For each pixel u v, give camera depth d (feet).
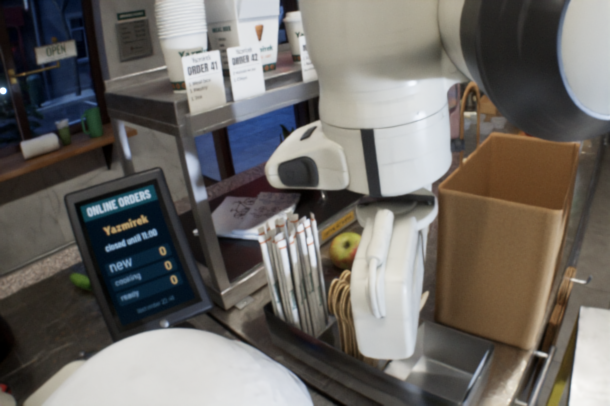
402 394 1.317
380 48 0.688
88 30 7.334
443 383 1.494
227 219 2.744
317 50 0.744
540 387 1.619
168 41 1.782
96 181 7.418
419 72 0.740
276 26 2.278
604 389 1.576
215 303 2.127
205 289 1.666
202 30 1.853
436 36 0.740
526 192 2.259
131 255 1.547
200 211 1.866
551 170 2.126
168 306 1.548
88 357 1.462
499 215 1.512
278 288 1.682
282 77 2.182
